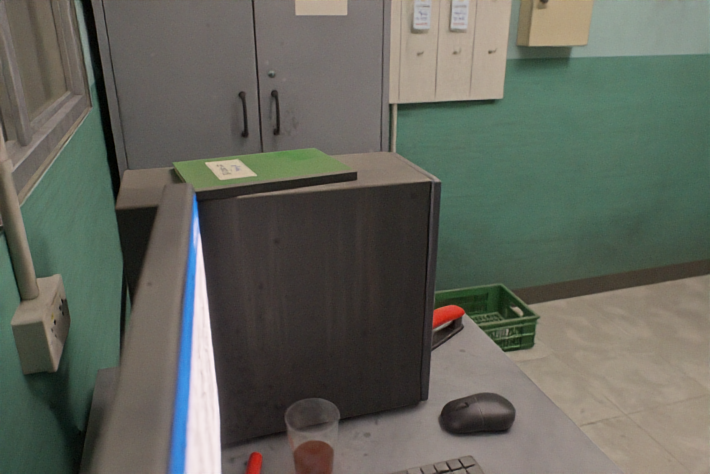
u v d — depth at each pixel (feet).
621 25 7.692
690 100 8.508
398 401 2.817
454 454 2.580
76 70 4.424
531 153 7.983
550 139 7.996
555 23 7.069
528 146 7.926
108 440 0.740
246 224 2.245
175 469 0.749
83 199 3.687
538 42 7.091
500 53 7.190
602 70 7.852
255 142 5.415
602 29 7.625
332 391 2.670
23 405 2.018
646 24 7.806
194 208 1.744
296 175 2.334
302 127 5.503
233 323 2.384
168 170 2.555
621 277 9.388
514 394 2.985
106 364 3.830
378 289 2.544
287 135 5.486
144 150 5.135
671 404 6.709
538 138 7.929
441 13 6.773
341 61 5.390
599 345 7.905
